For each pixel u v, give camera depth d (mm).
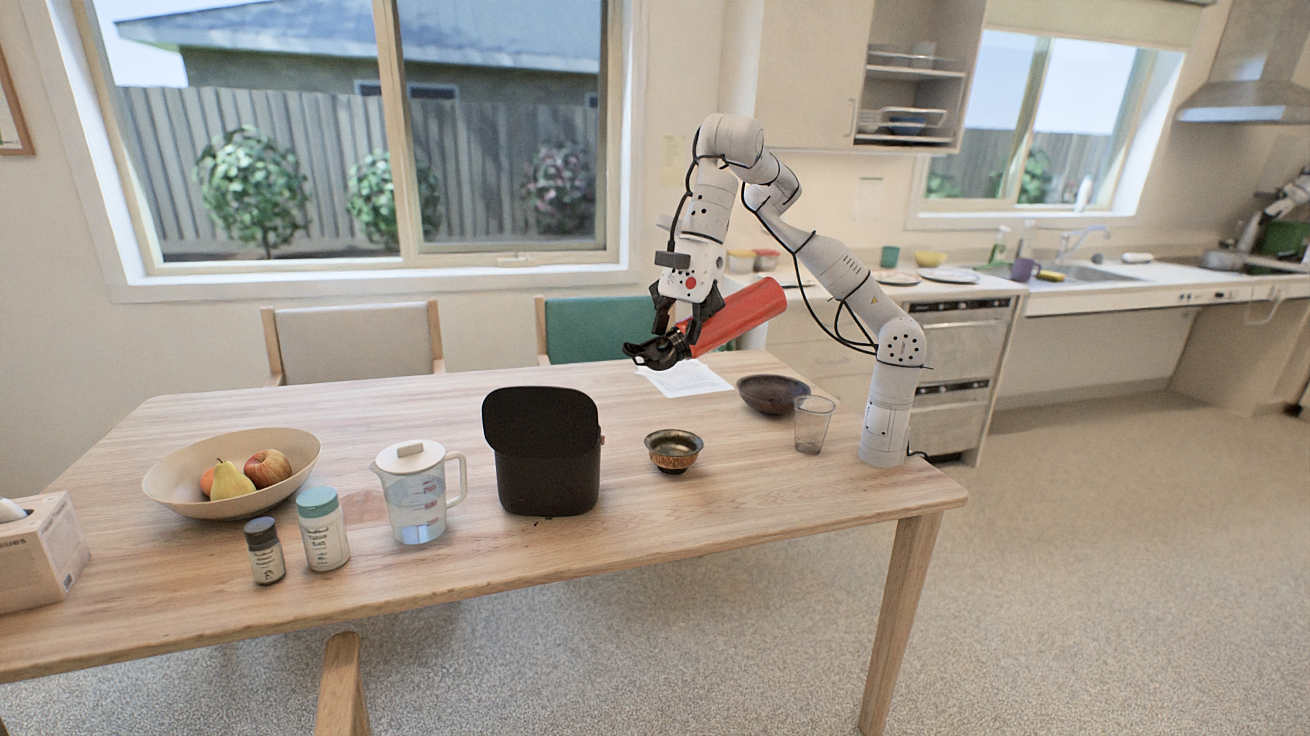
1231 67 3101
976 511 2518
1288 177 3515
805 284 2354
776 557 2194
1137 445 3144
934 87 2581
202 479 1109
